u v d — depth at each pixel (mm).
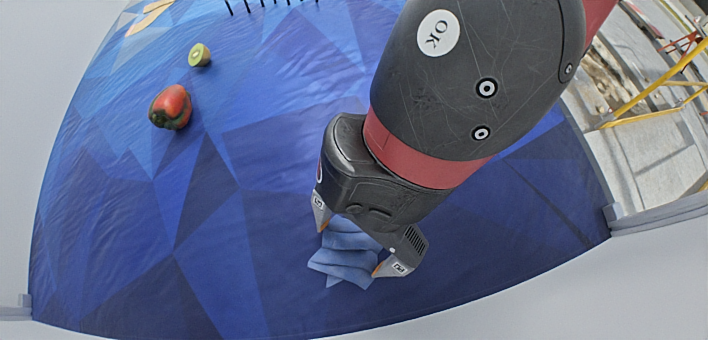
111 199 334
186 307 273
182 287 284
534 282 268
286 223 327
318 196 251
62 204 324
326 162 141
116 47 527
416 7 87
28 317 205
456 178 126
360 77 439
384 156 131
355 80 436
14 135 266
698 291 63
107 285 273
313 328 271
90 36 498
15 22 222
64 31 391
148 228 317
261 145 378
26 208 286
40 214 310
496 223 326
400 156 122
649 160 1224
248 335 263
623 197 1122
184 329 260
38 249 278
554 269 288
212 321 268
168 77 453
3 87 225
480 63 75
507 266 299
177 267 295
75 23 427
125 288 275
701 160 1232
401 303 284
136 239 308
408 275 298
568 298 176
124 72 472
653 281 113
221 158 369
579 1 59
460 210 334
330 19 519
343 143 139
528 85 74
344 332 269
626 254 201
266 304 281
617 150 1254
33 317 216
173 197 340
